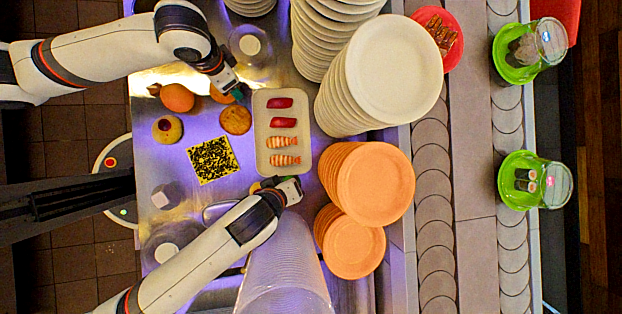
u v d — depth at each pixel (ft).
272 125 1.753
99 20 3.984
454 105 1.583
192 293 1.009
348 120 1.132
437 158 1.568
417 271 1.535
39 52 0.964
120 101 4.056
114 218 3.320
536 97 6.249
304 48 1.337
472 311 1.621
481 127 1.635
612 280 5.590
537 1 3.178
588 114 5.852
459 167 1.594
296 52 1.579
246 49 1.593
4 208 1.821
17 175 3.736
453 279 1.599
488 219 1.651
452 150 1.581
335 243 1.484
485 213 1.645
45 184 2.118
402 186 1.235
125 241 4.077
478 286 1.632
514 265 1.723
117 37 0.939
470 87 1.613
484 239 1.643
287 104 1.768
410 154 1.506
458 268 1.593
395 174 1.229
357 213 1.157
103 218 4.004
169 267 0.994
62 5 3.866
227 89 1.386
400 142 1.489
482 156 1.638
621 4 5.188
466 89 1.606
